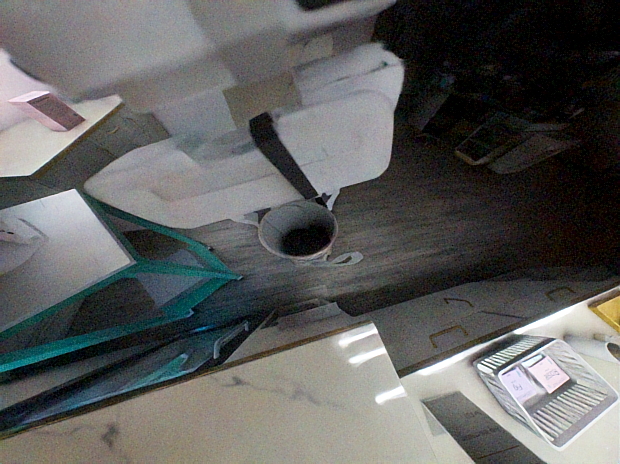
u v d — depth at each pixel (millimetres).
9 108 851
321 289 1099
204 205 115
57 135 824
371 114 82
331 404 230
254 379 240
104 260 349
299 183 109
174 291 764
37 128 850
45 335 782
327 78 73
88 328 870
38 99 766
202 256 977
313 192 127
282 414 221
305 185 114
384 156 110
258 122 83
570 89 2735
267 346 313
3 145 737
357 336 284
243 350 322
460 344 440
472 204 1824
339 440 211
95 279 325
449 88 2487
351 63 70
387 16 3448
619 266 853
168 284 781
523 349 369
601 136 2346
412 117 3075
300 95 78
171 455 194
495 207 1823
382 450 209
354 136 94
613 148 2285
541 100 3007
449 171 2248
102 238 381
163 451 195
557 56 2666
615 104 2191
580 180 2398
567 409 317
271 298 1038
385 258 1292
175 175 82
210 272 672
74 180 783
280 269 1164
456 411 305
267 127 75
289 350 265
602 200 2100
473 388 352
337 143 95
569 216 1831
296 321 417
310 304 934
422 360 395
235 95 512
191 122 1638
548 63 2873
